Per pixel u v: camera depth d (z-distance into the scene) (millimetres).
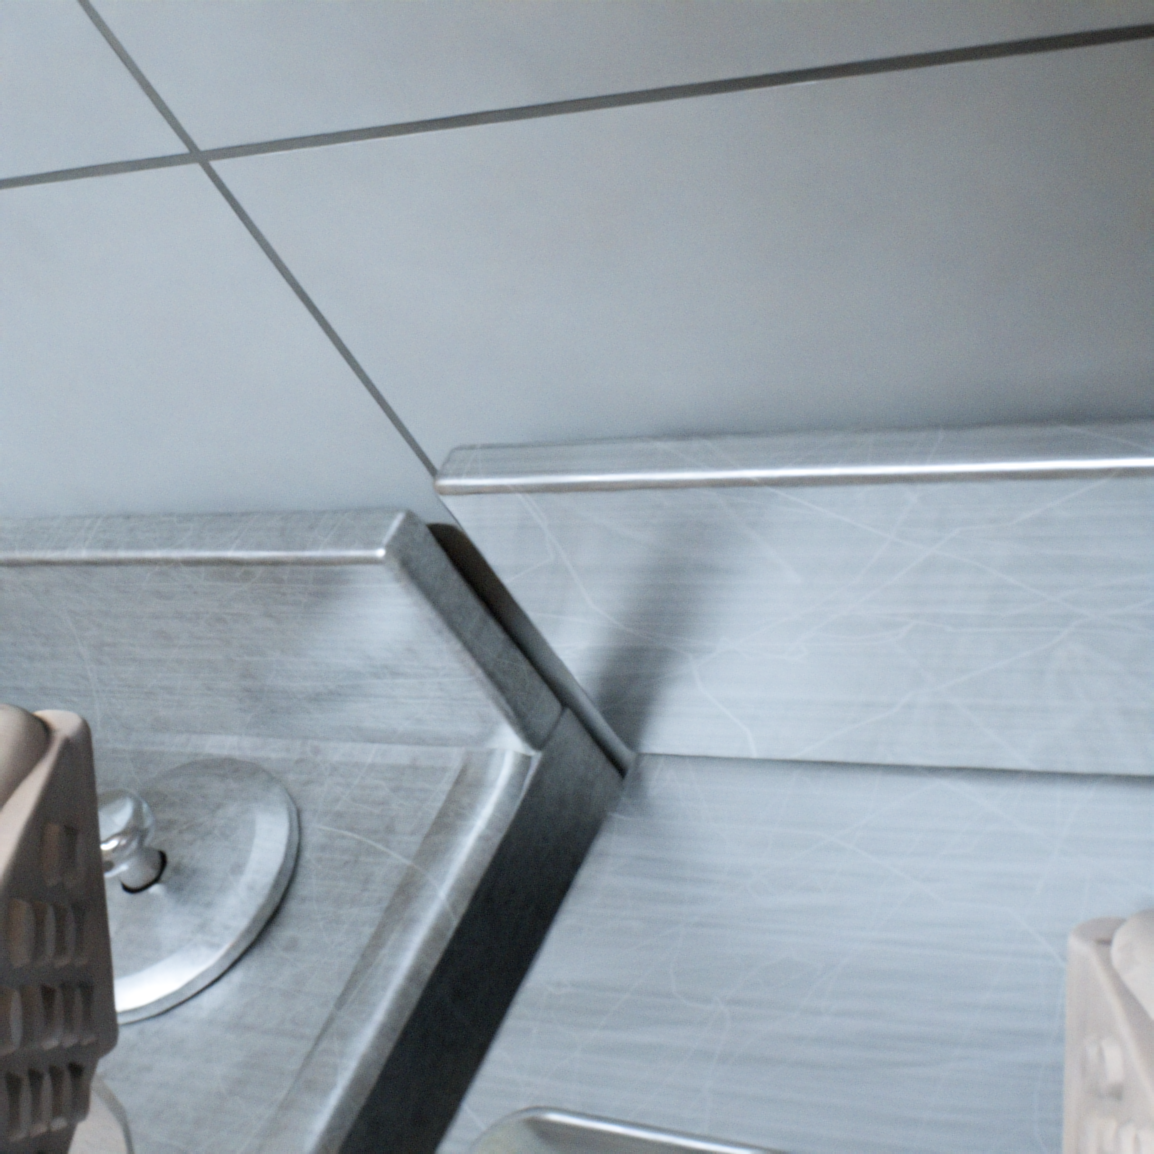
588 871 592
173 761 688
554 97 492
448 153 516
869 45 449
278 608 626
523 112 499
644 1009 558
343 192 539
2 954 134
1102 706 519
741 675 566
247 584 624
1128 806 528
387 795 638
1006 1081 501
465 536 606
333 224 547
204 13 519
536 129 500
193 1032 619
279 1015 608
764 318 510
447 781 631
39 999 138
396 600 601
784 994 542
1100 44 427
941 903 537
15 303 620
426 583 599
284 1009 609
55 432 653
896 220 476
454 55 496
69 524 662
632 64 477
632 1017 559
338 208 543
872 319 497
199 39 525
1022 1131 492
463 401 571
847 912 548
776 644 552
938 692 539
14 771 145
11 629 693
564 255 522
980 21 435
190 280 583
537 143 503
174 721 689
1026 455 483
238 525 626
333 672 636
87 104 555
